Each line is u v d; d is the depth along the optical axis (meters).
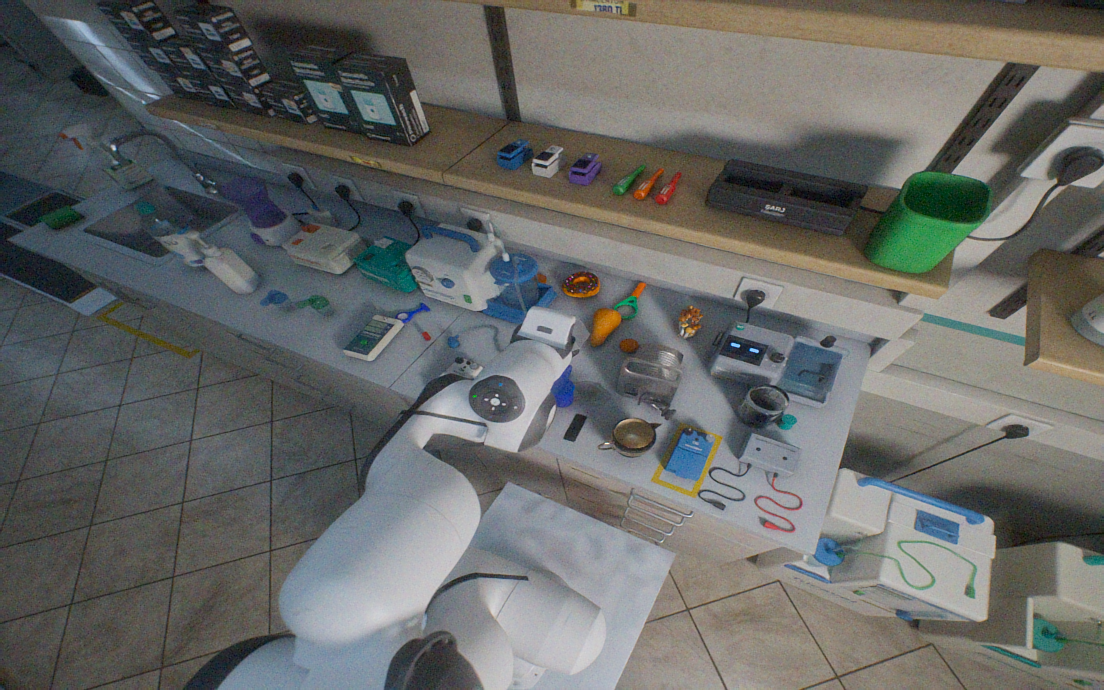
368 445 1.966
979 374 1.098
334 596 0.327
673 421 1.032
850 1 0.467
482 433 0.630
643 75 0.820
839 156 0.803
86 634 1.575
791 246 0.724
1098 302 0.645
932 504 1.137
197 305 1.310
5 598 1.654
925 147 0.738
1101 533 1.360
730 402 1.055
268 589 1.639
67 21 1.359
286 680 0.325
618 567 0.957
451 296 1.207
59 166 3.462
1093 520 1.415
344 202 1.575
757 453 0.939
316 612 0.326
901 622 1.508
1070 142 0.602
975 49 0.430
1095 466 1.207
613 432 0.928
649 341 1.171
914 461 1.539
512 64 0.902
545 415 0.622
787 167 0.857
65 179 3.348
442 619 0.526
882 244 0.662
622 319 1.216
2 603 1.644
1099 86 0.598
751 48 0.718
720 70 0.763
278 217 1.415
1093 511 1.376
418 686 0.310
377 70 0.821
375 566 0.347
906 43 0.446
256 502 1.834
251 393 2.151
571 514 1.026
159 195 1.691
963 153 0.712
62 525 1.807
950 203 0.677
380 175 1.336
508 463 1.474
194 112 1.081
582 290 1.238
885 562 1.104
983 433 1.275
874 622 1.511
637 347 1.147
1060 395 1.054
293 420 2.055
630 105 0.878
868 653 1.461
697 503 0.920
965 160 0.731
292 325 1.250
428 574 0.374
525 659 0.586
